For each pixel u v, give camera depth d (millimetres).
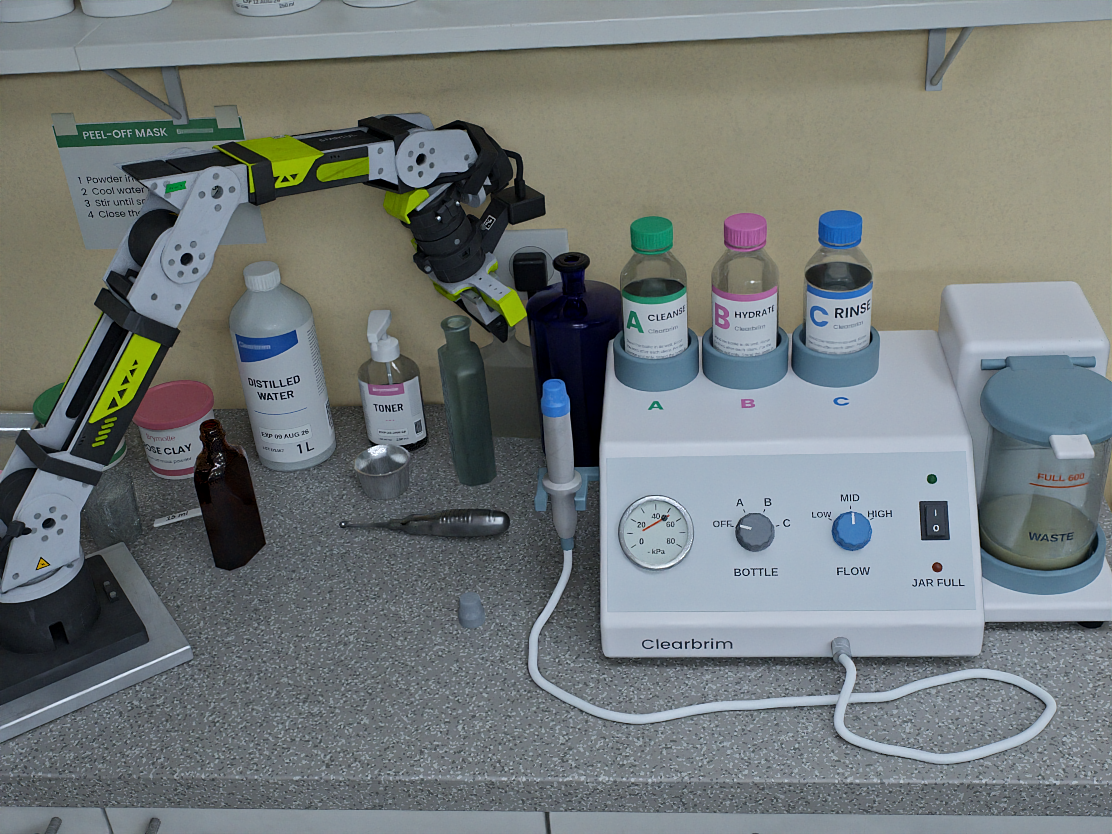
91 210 1544
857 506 1197
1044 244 1481
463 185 1361
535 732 1169
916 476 1198
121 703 1237
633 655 1214
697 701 1186
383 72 1436
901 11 1149
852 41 1381
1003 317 1269
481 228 1413
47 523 1228
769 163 1456
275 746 1178
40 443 1246
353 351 1620
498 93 1438
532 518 1425
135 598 1335
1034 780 1086
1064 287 1309
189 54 1217
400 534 1419
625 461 1228
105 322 1241
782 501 1205
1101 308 1516
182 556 1415
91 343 1240
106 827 1260
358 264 1558
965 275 1507
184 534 1446
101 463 1228
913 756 1109
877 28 1158
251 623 1317
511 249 1522
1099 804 1092
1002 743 1110
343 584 1357
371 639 1285
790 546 1196
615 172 1475
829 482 1204
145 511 1487
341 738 1180
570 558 1278
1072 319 1257
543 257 1507
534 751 1151
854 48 1384
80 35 1251
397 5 1256
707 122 1437
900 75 1395
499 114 1450
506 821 1214
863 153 1442
